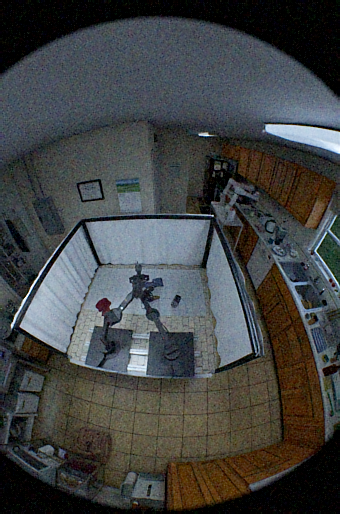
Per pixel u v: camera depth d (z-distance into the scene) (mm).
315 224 1375
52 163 1358
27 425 840
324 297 1246
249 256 2625
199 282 1654
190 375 964
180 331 1278
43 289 947
